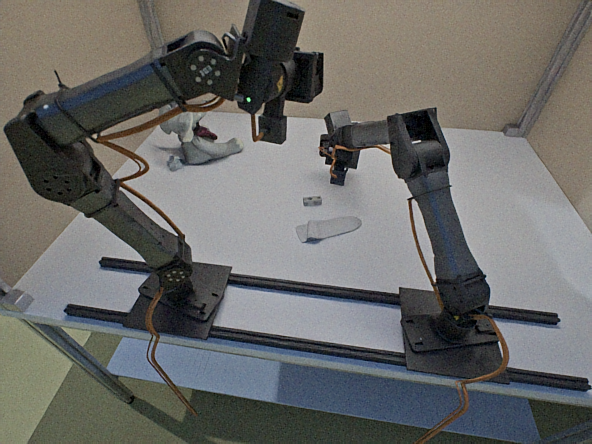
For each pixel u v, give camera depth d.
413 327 0.650
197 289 0.717
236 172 1.089
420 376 0.622
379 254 0.832
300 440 1.175
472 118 1.256
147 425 1.211
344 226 0.900
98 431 1.196
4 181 0.721
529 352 0.647
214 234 0.886
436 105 1.243
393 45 1.120
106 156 1.043
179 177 1.072
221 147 1.089
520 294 0.744
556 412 1.230
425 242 0.861
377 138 0.679
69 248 0.853
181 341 0.682
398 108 1.275
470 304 0.555
